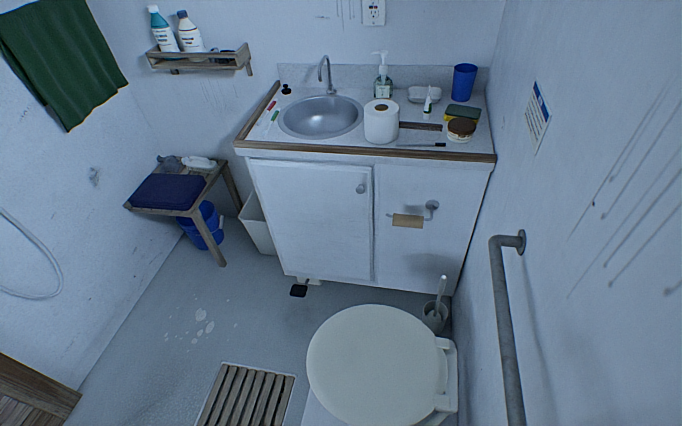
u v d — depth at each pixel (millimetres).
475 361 1028
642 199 355
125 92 1572
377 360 989
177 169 1731
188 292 1774
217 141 1719
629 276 364
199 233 1833
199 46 1308
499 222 905
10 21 1043
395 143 1088
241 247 1960
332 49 1286
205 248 1947
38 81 1138
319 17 1215
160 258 1897
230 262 1891
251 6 1231
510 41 968
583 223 470
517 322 695
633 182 372
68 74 1241
